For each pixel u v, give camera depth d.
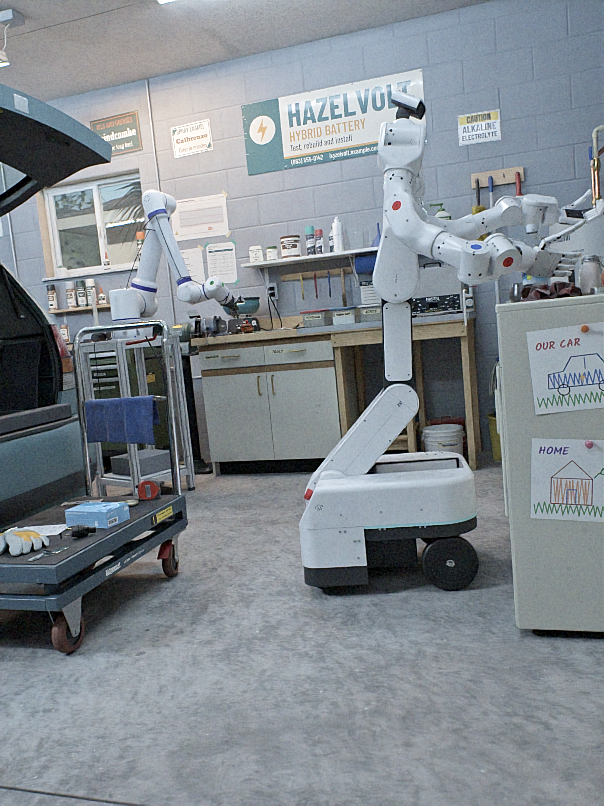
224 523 3.410
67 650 2.084
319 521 2.309
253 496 3.915
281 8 4.063
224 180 4.872
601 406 1.784
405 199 2.019
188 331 4.682
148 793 1.422
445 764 1.424
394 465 2.623
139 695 1.822
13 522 2.774
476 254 1.868
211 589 2.536
